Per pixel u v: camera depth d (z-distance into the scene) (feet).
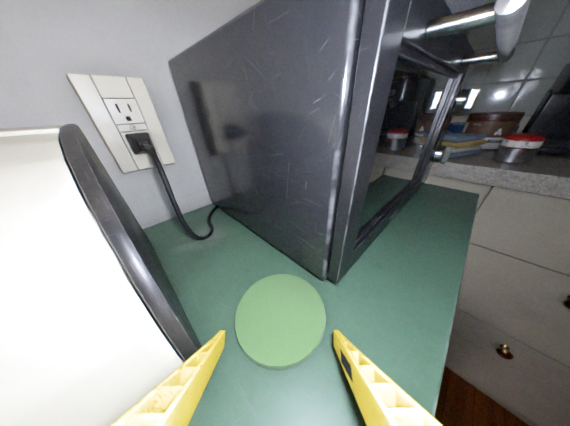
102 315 0.321
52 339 0.286
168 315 0.368
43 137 0.447
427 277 0.717
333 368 0.482
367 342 0.531
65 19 0.680
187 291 0.702
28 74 0.667
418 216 1.094
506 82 2.232
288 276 0.720
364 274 0.740
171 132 1.030
